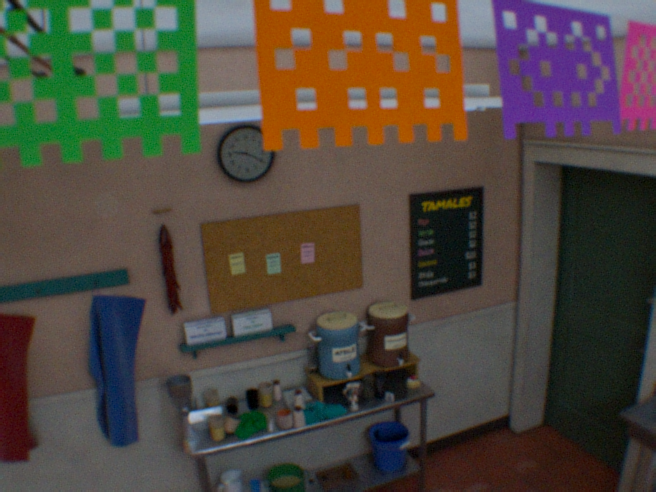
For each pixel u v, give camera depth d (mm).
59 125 422
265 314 2811
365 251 3037
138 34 1939
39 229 2358
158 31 429
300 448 3160
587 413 3354
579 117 642
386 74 518
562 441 3520
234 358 2874
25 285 2365
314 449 3199
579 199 3235
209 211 2657
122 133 450
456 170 3155
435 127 553
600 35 2428
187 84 459
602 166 2681
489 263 3400
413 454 3509
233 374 2891
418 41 529
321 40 482
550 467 3255
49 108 2265
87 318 2530
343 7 487
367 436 3330
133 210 2513
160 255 2609
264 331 2829
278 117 475
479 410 3660
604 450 3199
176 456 2864
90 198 2423
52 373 2511
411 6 519
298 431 2627
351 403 2817
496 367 3628
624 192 2881
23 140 412
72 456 2632
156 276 2622
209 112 1320
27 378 2465
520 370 3582
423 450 3016
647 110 772
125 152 2442
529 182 3264
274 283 2858
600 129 2671
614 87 673
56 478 2618
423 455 3026
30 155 420
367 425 3310
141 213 2531
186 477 2914
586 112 648
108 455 2709
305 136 489
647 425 2195
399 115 531
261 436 2570
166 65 2427
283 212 2806
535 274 3394
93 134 439
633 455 2643
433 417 3506
